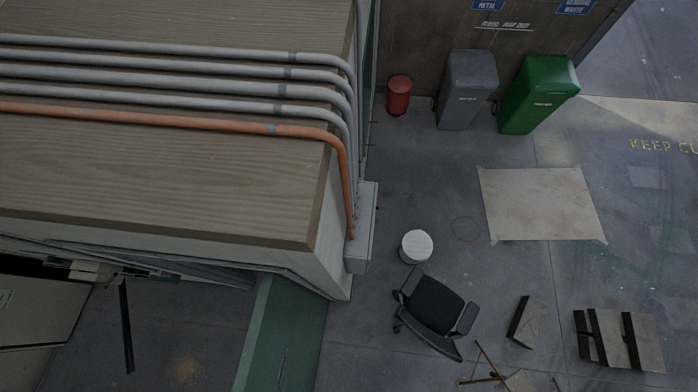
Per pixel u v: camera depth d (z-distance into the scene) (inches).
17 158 26.55
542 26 110.98
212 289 117.39
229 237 24.59
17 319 93.04
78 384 105.47
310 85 29.01
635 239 120.45
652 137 139.57
